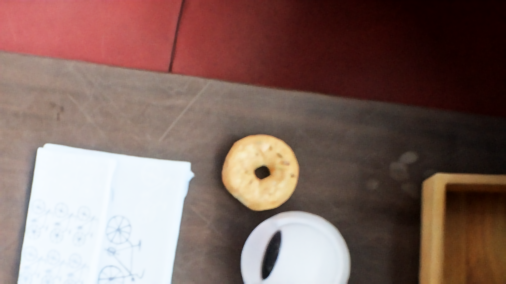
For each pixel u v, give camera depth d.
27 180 0.706
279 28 0.936
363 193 0.629
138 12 0.984
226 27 0.953
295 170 0.622
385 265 0.621
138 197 0.666
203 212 0.662
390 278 0.619
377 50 0.905
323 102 0.642
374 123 0.631
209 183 0.662
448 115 0.616
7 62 0.719
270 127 0.652
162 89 0.679
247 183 0.627
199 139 0.667
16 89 0.715
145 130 0.680
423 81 0.890
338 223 0.632
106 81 0.693
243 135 0.658
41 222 0.681
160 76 0.680
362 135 0.632
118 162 0.673
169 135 0.674
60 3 1.012
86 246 0.670
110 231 0.677
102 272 0.673
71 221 0.678
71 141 0.697
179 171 0.656
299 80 0.926
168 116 0.676
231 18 0.952
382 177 0.626
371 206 0.627
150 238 0.661
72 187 0.678
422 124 0.621
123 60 0.985
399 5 0.901
